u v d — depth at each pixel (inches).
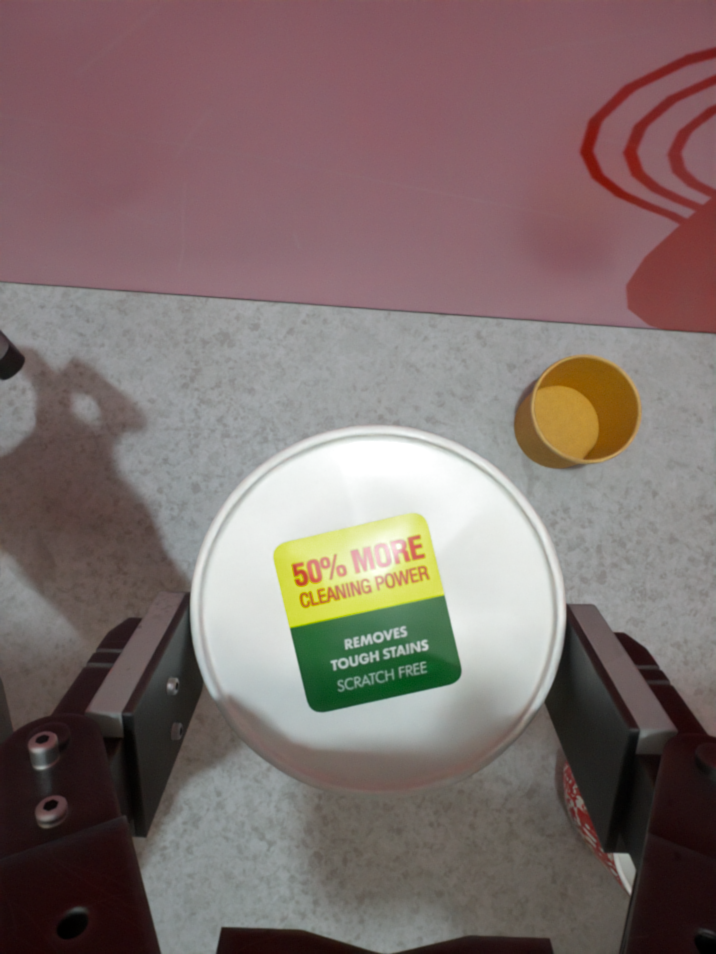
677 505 16.12
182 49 8.38
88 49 8.49
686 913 2.22
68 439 15.99
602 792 3.78
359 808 15.17
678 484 16.18
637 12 7.38
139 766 3.60
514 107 9.02
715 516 16.11
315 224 12.55
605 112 9.00
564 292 14.83
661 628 15.77
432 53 8.17
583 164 10.17
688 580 15.92
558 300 15.28
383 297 15.79
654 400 16.40
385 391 16.29
